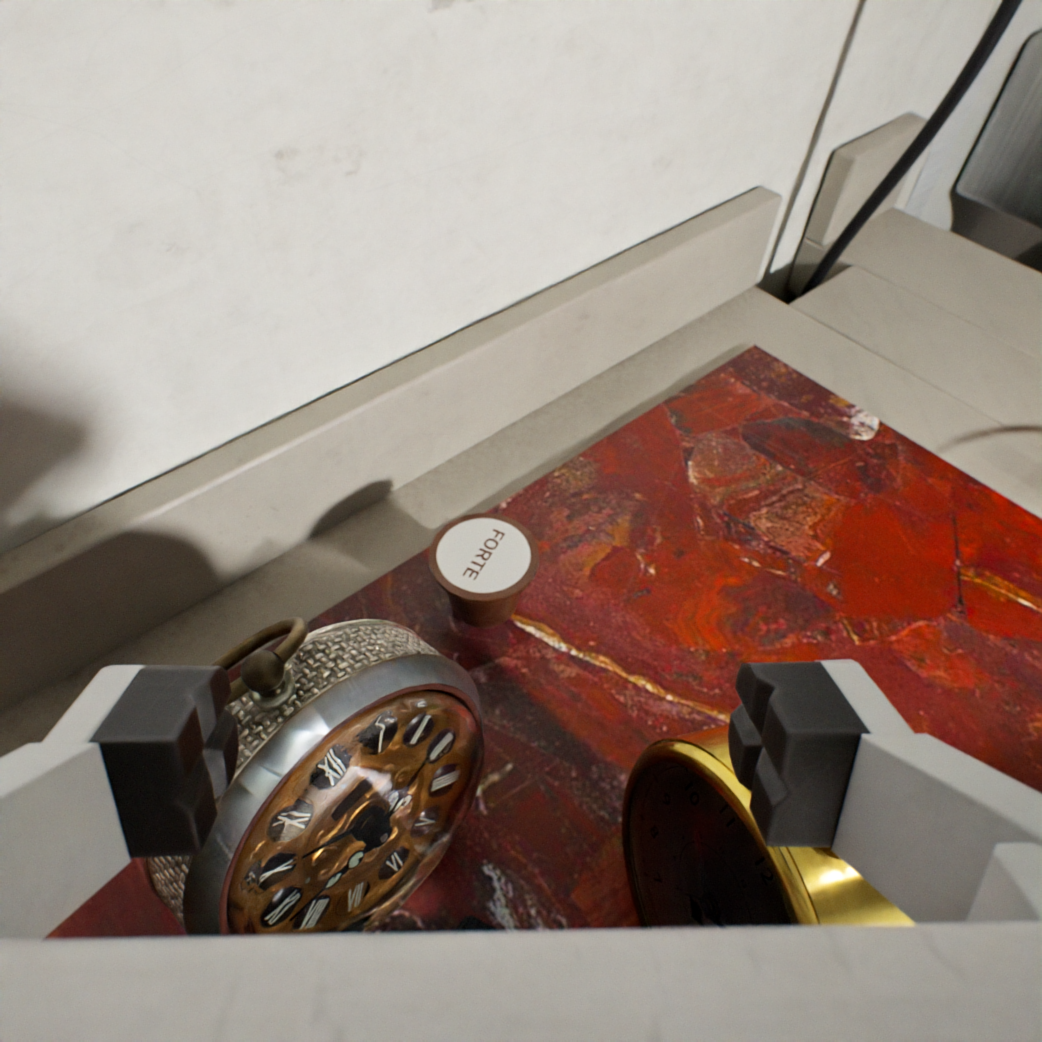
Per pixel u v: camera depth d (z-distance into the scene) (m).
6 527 0.220
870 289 0.402
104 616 0.244
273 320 0.236
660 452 0.318
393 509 0.299
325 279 0.239
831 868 0.141
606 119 0.277
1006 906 0.067
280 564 0.281
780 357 0.364
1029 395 0.351
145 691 0.092
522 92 0.245
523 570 0.242
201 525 0.247
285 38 0.187
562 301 0.305
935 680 0.253
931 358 0.366
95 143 0.175
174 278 0.207
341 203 0.226
